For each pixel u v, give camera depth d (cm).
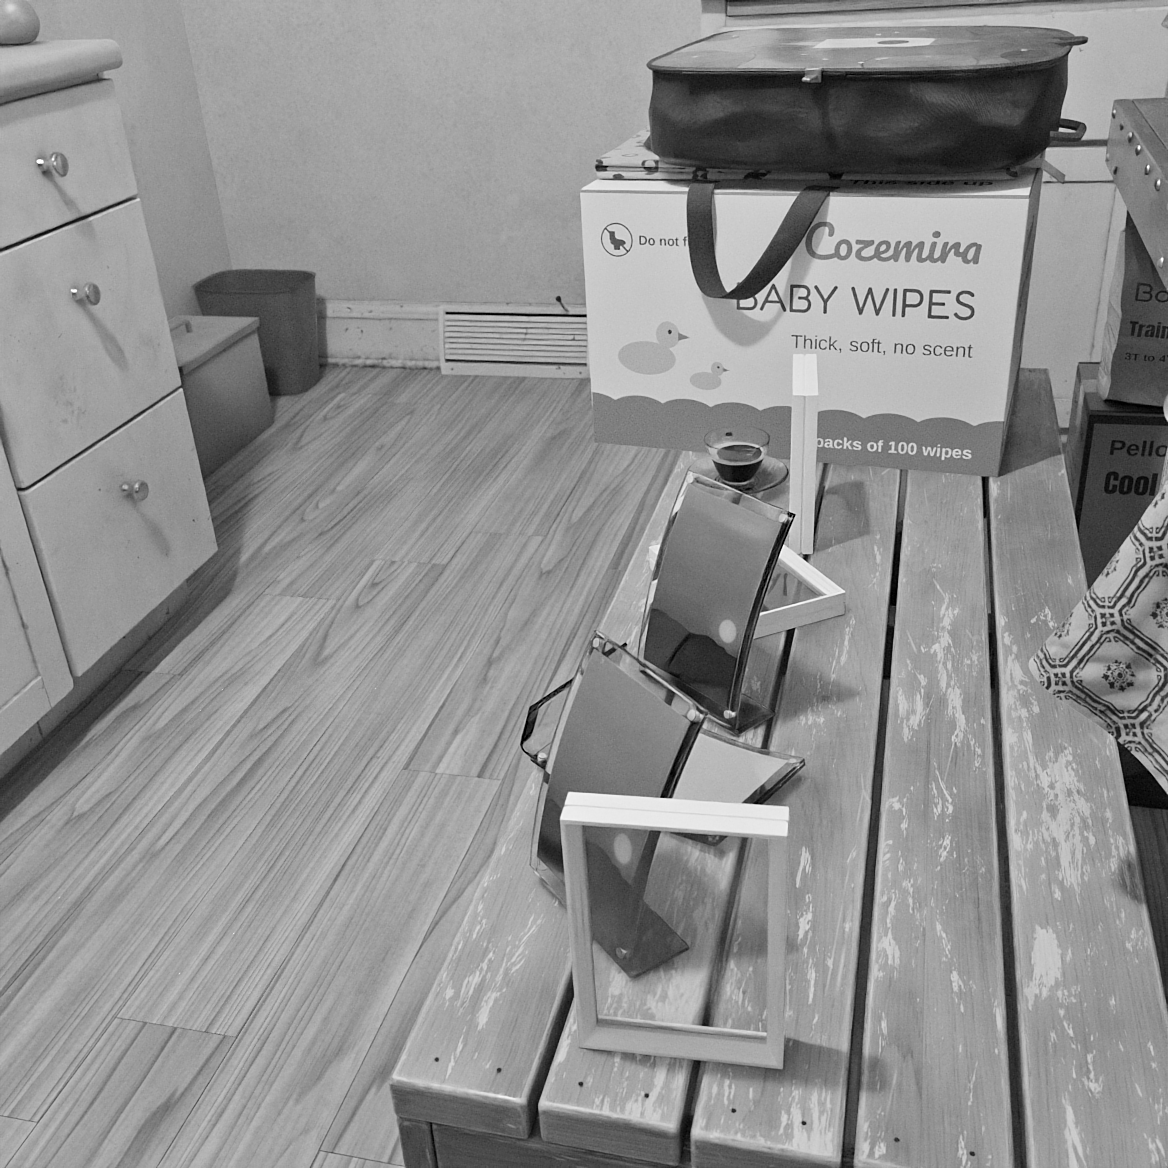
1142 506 164.9
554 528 244.6
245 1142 126.9
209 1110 130.5
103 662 204.0
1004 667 106.6
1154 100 155.5
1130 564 70.8
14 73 161.9
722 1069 72.3
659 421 150.7
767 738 103.0
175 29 305.1
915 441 140.9
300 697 197.2
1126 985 76.1
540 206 307.9
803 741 99.0
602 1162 71.8
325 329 335.8
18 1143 128.6
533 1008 77.0
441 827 167.6
